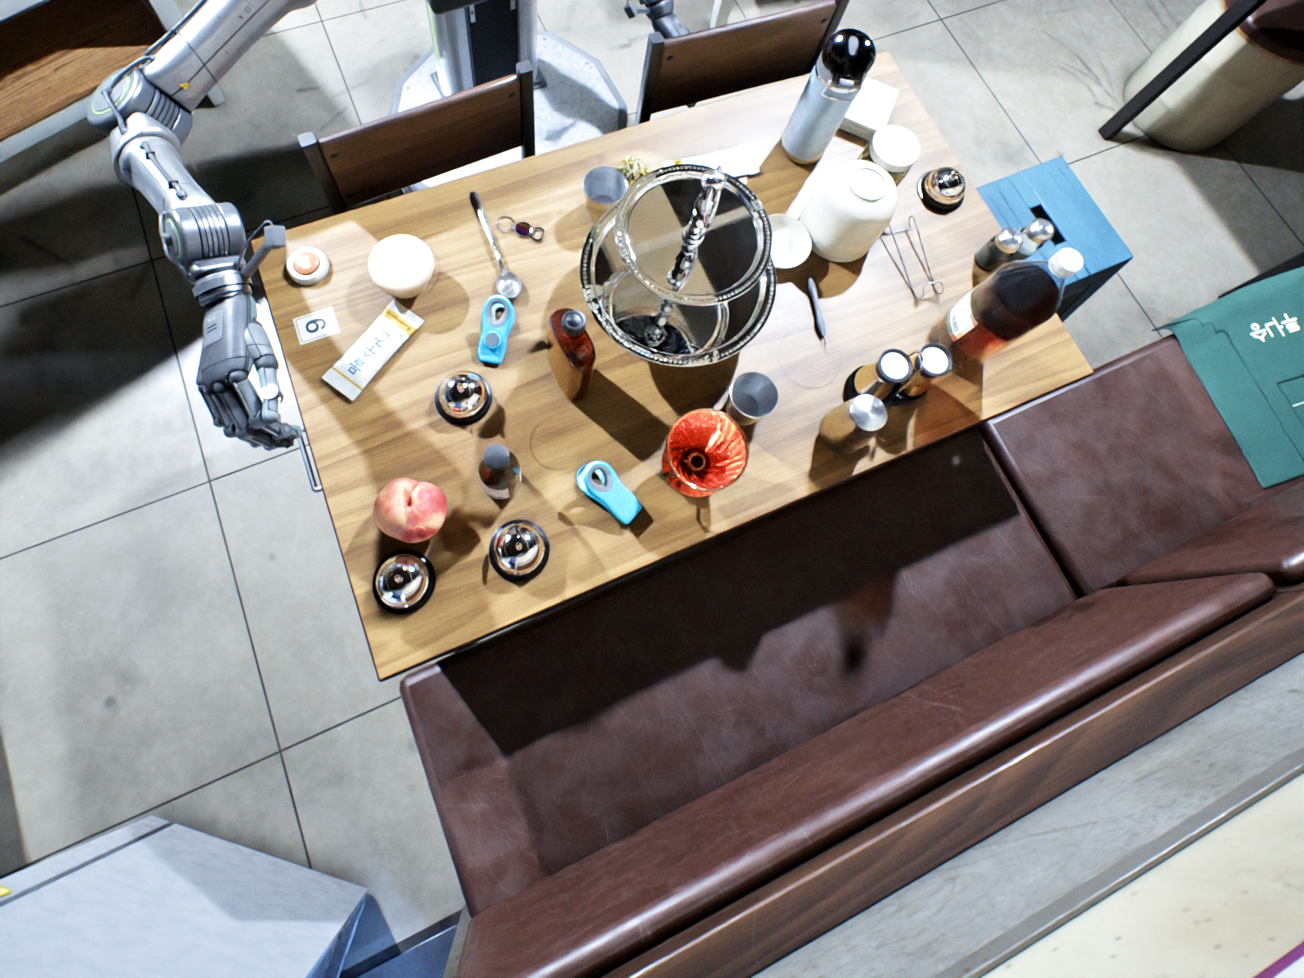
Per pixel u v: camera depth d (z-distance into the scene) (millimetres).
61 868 1215
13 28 1911
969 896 785
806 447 1218
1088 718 940
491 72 1857
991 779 906
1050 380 1296
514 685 1308
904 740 1027
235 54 1170
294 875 1492
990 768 919
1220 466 1561
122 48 1917
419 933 1544
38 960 960
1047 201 1726
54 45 1903
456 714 1285
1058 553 1478
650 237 1085
